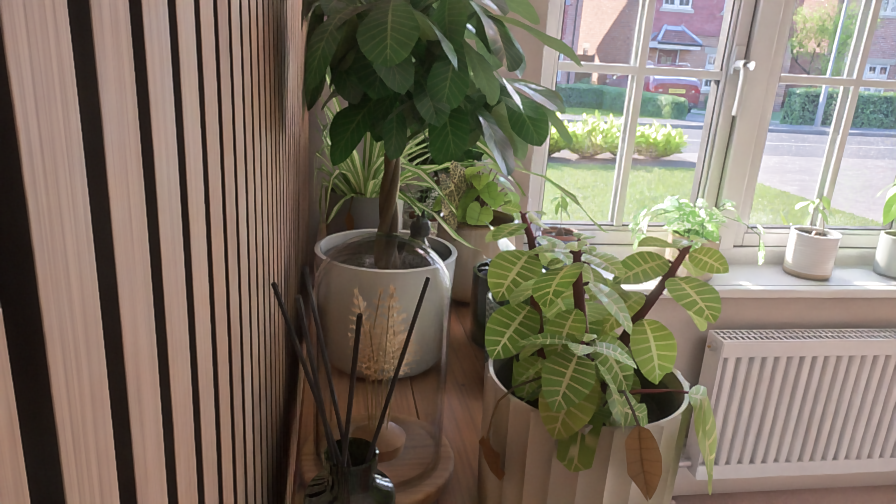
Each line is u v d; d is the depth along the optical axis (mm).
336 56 593
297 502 524
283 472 729
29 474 125
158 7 189
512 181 1414
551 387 399
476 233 904
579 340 421
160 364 206
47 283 118
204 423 264
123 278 160
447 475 545
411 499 513
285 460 744
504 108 748
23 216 111
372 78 547
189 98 230
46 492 127
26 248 112
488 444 465
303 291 1149
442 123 558
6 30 103
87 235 136
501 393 470
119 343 161
